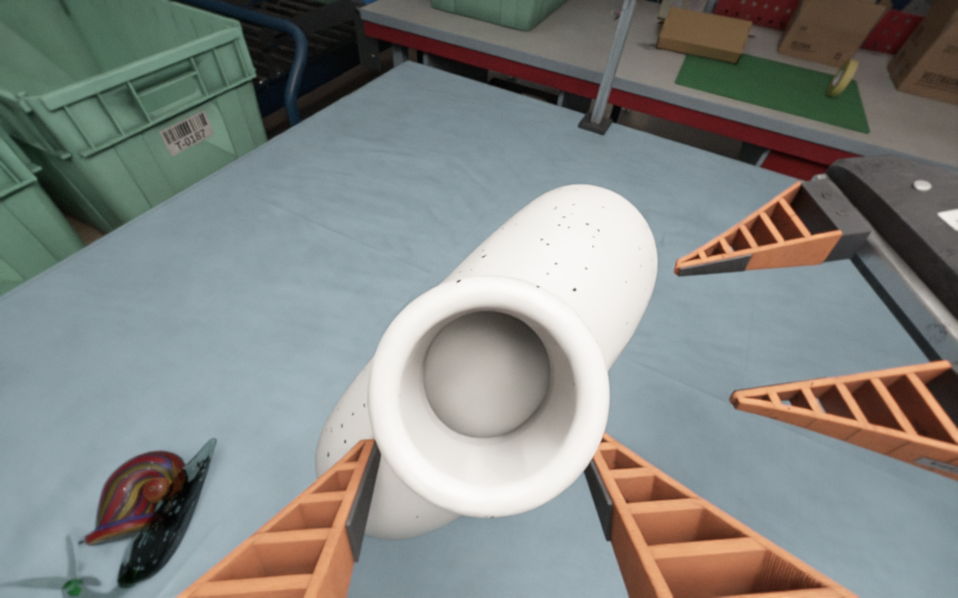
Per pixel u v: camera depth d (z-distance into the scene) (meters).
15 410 0.435
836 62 1.296
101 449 0.417
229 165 0.723
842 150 1.037
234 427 0.441
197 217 0.636
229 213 0.647
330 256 0.607
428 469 0.083
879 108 1.135
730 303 0.610
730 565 0.074
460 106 0.920
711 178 0.817
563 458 0.083
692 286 0.626
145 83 0.699
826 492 0.447
